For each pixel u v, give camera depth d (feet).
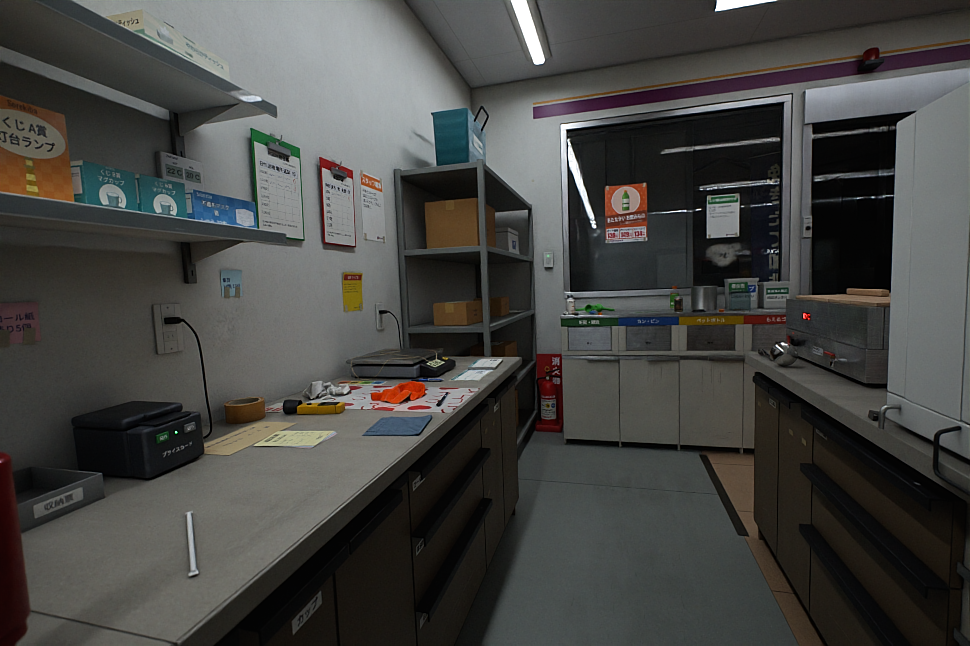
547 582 5.695
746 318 9.245
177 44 3.216
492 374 5.857
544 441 10.760
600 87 11.090
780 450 5.359
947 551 2.669
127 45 2.661
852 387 4.241
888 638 3.093
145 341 3.563
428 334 8.985
